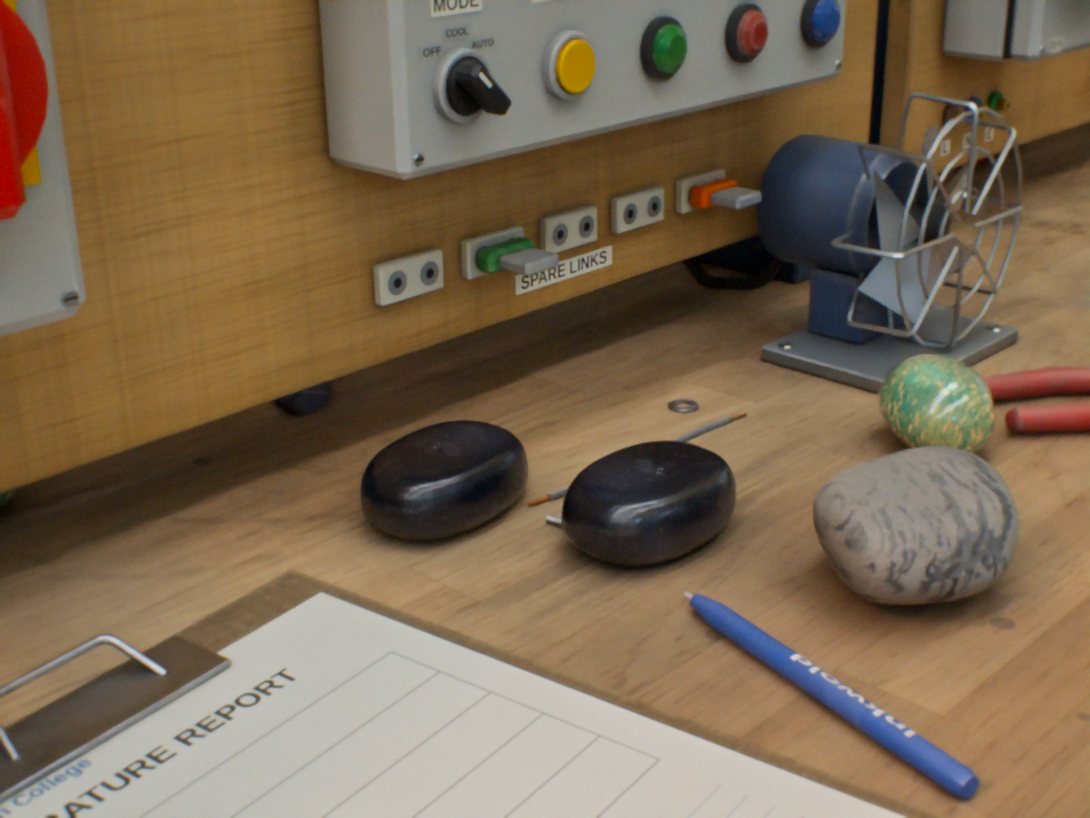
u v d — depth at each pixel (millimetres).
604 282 755
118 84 528
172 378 577
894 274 764
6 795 441
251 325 599
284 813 435
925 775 453
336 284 626
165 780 451
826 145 788
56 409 543
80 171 526
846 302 789
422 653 517
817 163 779
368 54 565
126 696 489
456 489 593
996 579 534
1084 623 538
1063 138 1313
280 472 671
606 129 654
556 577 576
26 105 402
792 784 445
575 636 535
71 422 549
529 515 627
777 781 446
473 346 825
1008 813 438
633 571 580
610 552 569
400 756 461
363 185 623
